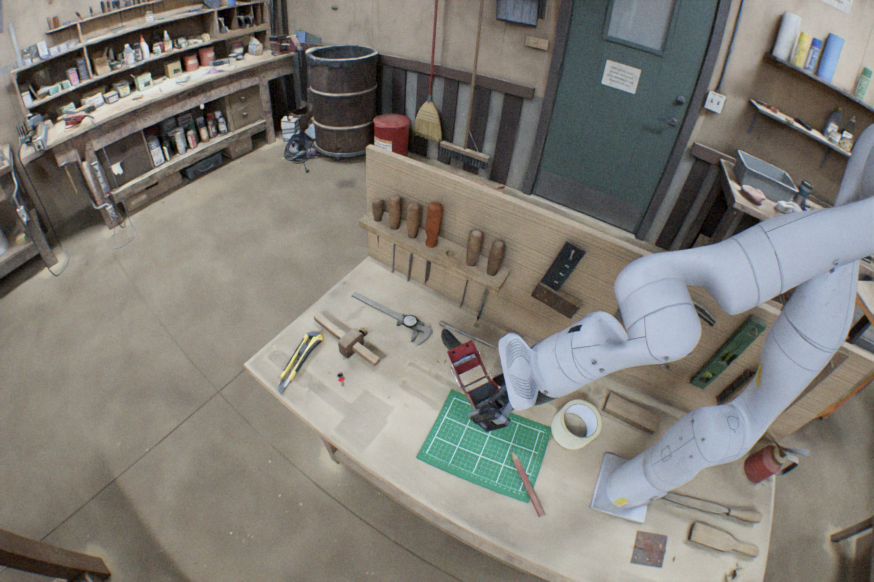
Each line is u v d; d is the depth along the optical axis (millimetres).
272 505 1089
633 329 276
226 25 3099
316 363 780
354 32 3153
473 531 490
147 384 1434
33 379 1265
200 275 2071
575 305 701
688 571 342
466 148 3011
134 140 2344
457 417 682
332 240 2405
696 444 339
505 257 779
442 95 2969
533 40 2293
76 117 1860
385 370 776
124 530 848
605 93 2193
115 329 1658
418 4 2664
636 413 642
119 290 1891
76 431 1131
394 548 991
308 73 3629
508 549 456
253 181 2961
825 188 1410
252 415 1405
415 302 942
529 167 2799
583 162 2526
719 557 341
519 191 2970
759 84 1507
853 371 335
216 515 1012
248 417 1394
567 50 2209
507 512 516
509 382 369
